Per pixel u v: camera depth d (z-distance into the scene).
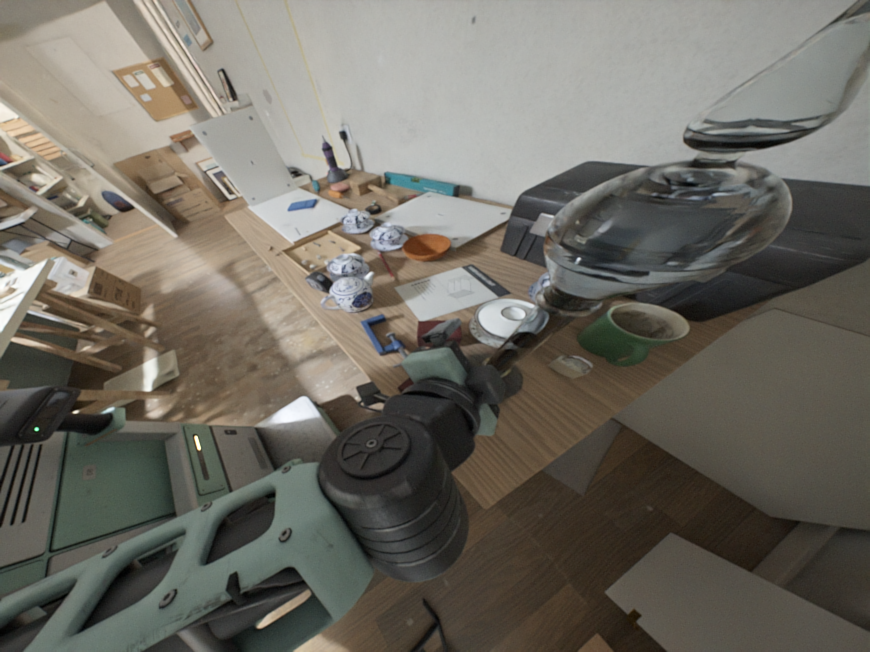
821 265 0.255
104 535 0.377
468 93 0.610
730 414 0.611
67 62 2.195
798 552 0.597
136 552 0.117
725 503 0.700
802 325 0.452
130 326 1.922
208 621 0.094
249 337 1.562
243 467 0.729
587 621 0.617
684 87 0.375
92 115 2.480
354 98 0.917
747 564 0.625
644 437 0.834
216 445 0.639
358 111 0.949
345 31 0.749
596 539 0.704
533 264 0.539
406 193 0.917
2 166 2.906
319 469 0.133
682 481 0.746
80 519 0.368
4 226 2.406
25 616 0.111
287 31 0.938
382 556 0.112
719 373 0.583
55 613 0.096
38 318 1.574
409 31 0.613
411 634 0.659
